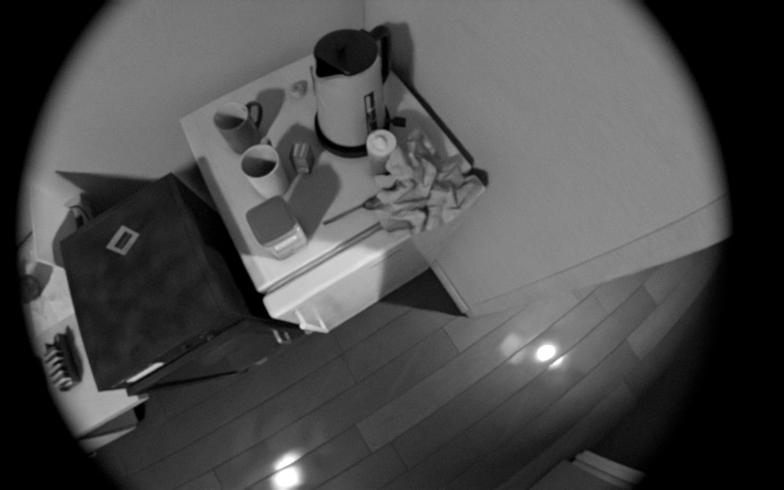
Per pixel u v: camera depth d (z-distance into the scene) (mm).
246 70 792
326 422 1298
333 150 704
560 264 662
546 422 1290
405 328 1421
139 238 586
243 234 662
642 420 1273
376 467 1242
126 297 549
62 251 576
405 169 595
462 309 1406
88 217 754
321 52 535
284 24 738
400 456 1256
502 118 596
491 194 767
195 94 764
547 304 1454
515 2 427
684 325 1408
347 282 713
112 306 543
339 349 1393
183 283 559
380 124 681
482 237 923
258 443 1267
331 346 1397
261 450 1258
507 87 541
